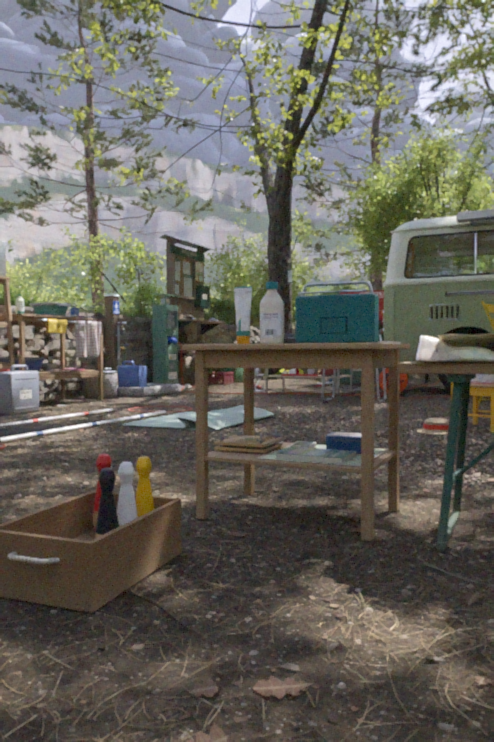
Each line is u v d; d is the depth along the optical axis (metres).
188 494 2.074
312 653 0.980
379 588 1.246
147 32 9.116
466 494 2.056
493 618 1.107
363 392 1.530
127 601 1.187
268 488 2.165
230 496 2.023
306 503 1.944
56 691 0.875
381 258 14.097
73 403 5.763
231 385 8.667
